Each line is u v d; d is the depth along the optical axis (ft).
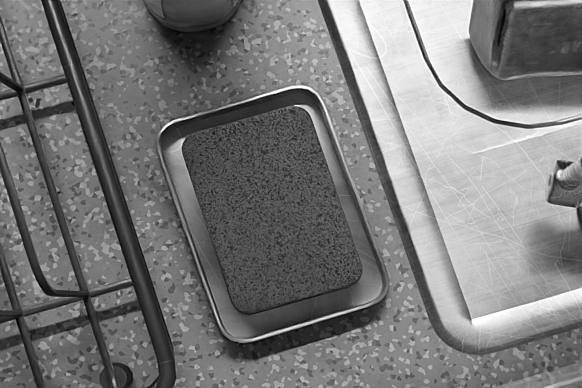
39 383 1.913
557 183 1.856
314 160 1.922
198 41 2.056
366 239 2.008
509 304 2.003
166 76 2.049
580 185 1.854
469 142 2.033
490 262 2.010
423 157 2.029
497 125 2.037
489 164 2.029
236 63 2.052
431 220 2.015
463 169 2.027
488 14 2.440
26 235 1.694
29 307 1.938
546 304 2.001
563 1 2.343
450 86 2.619
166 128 1.987
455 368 1.998
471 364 1.999
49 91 2.044
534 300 2.004
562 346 2.004
